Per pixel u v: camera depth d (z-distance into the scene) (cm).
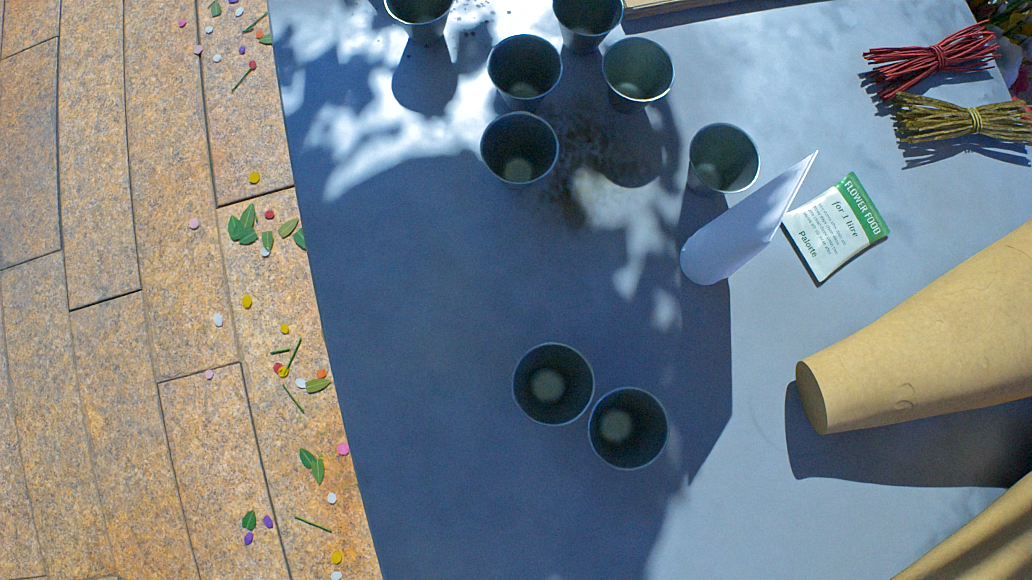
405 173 47.5
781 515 43.6
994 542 36.2
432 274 46.3
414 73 49.0
